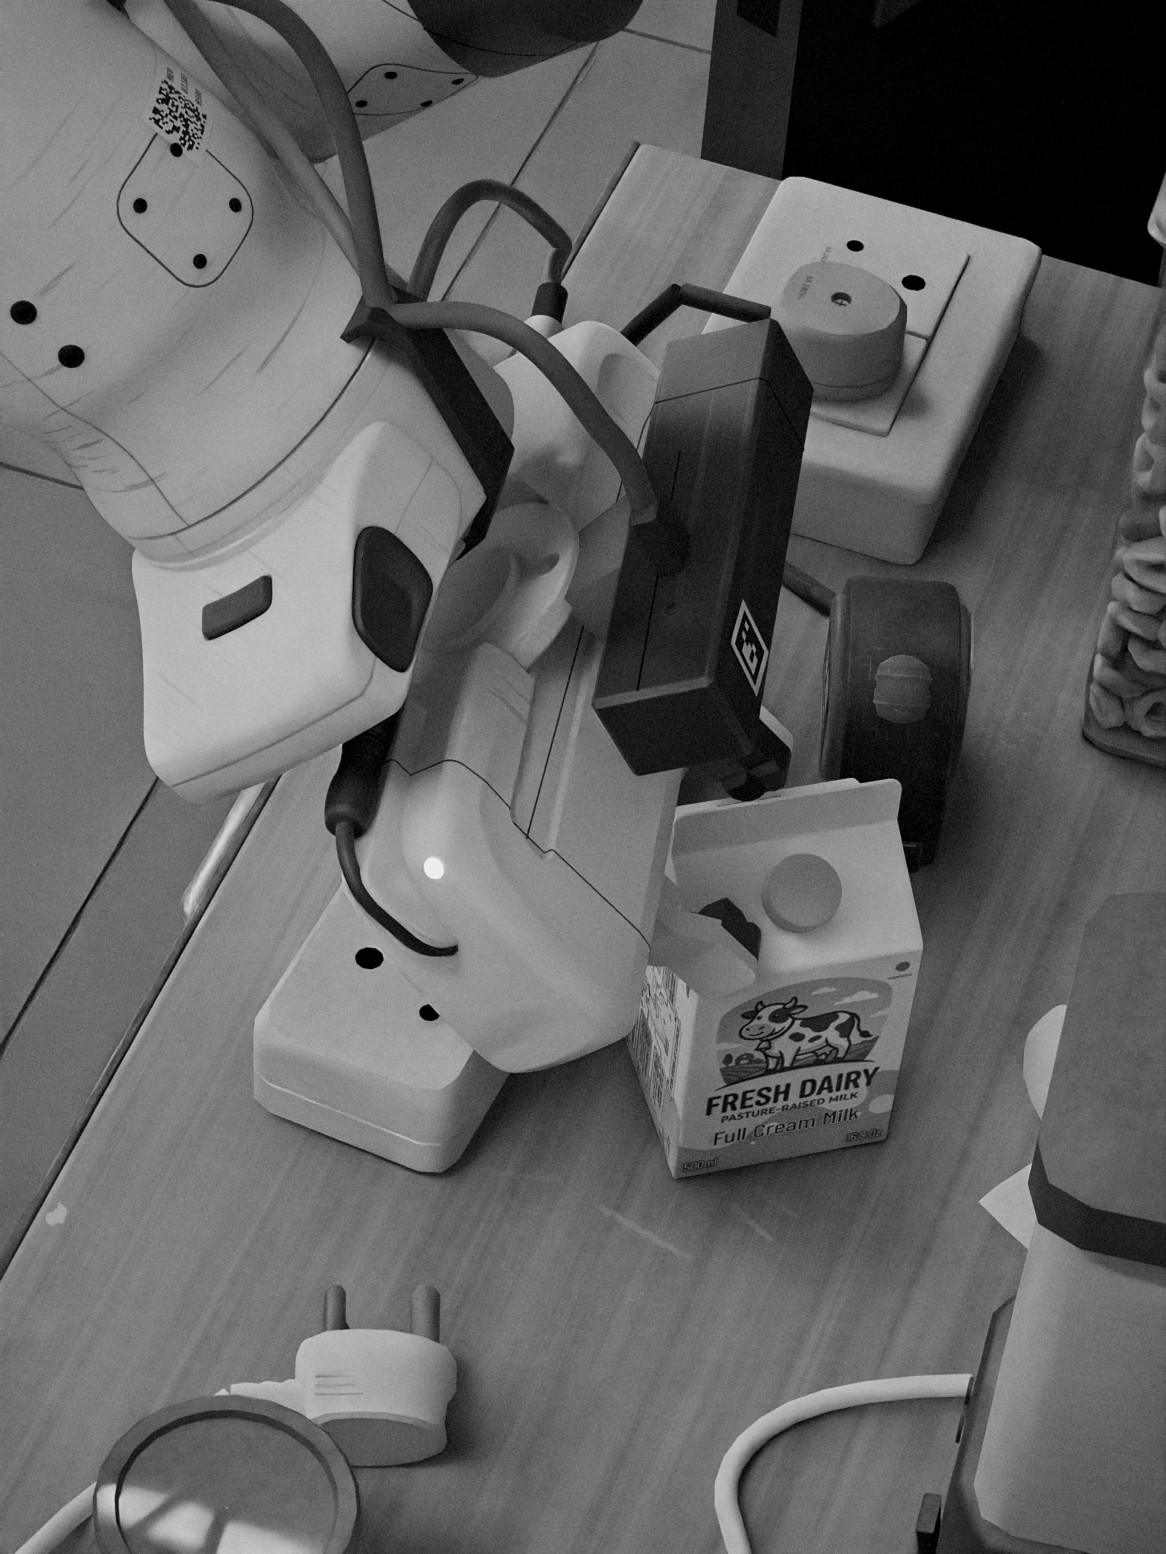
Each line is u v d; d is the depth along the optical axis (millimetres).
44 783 2293
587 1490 1019
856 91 1428
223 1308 1049
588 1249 1070
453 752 929
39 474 2460
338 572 894
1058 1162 847
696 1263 1069
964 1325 1061
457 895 917
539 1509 1015
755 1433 1028
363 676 886
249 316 895
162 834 2273
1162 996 868
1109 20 1557
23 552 2414
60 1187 1071
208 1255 1060
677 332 1313
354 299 913
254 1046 1072
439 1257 1065
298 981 1078
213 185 885
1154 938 879
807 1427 1036
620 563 945
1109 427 1297
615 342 1031
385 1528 1008
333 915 1094
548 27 895
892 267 1281
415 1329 1024
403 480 912
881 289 1233
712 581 924
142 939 2221
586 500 1011
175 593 928
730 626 918
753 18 1384
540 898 932
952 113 1496
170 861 2260
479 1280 1061
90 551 2418
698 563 931
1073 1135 849
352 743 925
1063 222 1627
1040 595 1244
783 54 1383
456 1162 1086
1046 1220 854
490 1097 1090
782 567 955
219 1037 1109
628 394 1035
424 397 921
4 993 2190
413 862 919
